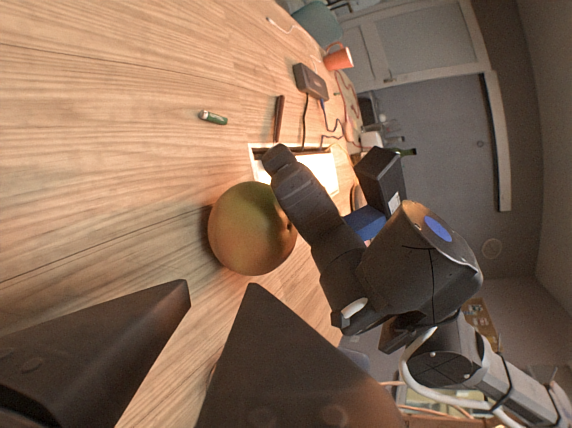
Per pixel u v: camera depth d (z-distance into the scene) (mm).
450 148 2097
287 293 388
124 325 52
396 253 117
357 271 156
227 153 289
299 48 554
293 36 527
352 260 165
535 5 1055
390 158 155
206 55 255
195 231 235
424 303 122
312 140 552
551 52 1087
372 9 1865
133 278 166
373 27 1902
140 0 160
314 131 571
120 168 163
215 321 242
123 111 163
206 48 254
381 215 188
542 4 985
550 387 122
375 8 1847
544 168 1578
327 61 742
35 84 95
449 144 2090
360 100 2424
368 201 195
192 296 220
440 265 101
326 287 172
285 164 186
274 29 433
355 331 154
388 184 162
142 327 58
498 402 115
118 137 161
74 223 126
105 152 150
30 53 89
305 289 449
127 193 169
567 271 1278
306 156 508
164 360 174
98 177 145
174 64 211
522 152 1684
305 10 706
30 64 90
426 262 104
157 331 66
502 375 123
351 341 2030
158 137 199
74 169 127
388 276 121
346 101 995
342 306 152
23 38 83
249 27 345
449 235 121
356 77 2174
